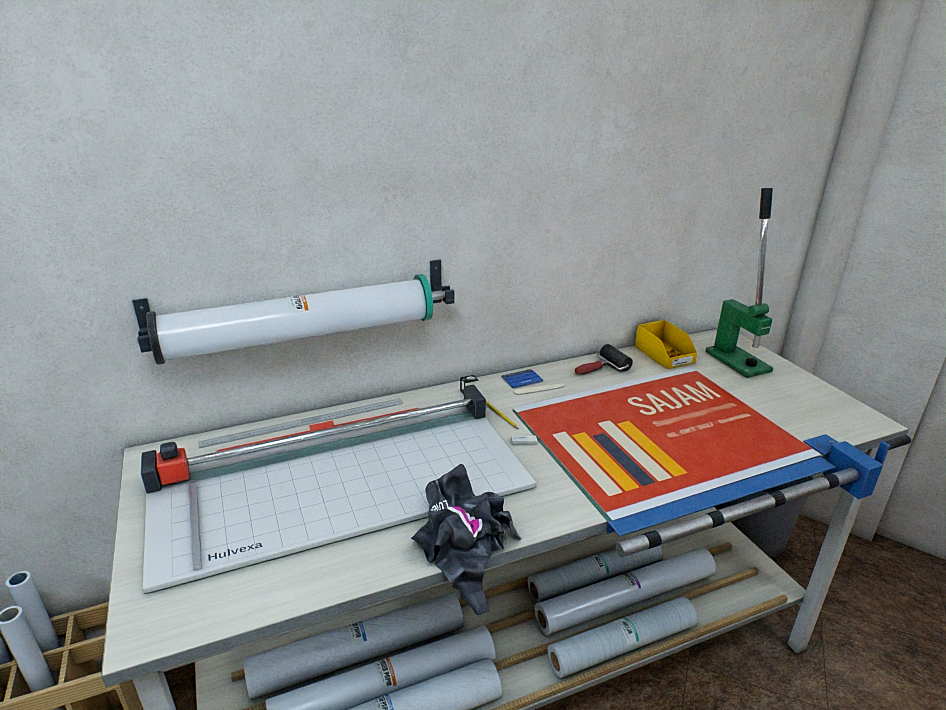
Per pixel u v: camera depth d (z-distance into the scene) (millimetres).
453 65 1479
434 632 1827
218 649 1101
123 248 1384
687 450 1569
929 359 2171
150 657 1064
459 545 1249
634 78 1667
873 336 2246
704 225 1974
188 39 1264
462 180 1610
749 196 1992
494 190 1656
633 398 1778
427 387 1831
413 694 1610
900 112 1966
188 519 1326
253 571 1228
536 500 1410
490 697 1654
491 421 1681
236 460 1503
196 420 1622
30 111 1219
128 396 1529
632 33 1611
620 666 1781
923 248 2062
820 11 1794
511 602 1985
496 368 1911
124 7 1204
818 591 1944
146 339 1379
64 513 1597
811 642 2120
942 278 2063
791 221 2108
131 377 1512
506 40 1500
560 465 1517
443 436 1589
